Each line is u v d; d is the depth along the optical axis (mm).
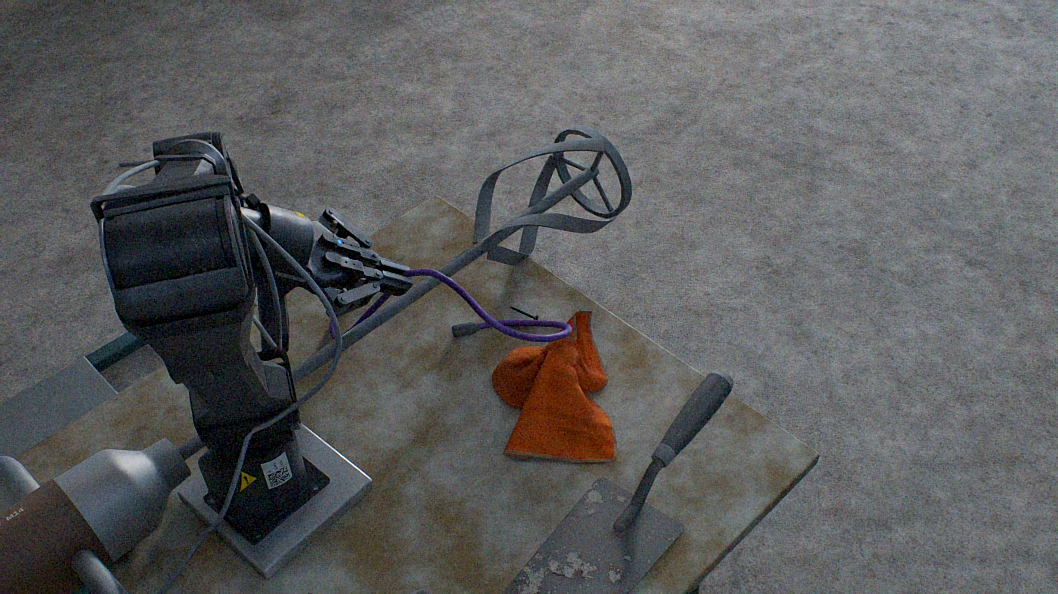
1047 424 1838
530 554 1004
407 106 2521
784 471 1063
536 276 1262
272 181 2338
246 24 2787
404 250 1298
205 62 2668
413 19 2788
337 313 1044
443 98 2540
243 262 693
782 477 1058
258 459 962
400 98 2544
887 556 1667
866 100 2500
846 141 2394
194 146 900
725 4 2808
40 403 1836
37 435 1788
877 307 2038
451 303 1234
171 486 1011
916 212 2224
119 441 1106
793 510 1729
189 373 731
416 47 2695
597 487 1052
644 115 2477
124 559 1009
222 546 1017
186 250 675
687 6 2805
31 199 2312
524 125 2460
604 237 2190
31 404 1835
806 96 2516
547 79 2586
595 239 2187
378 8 2829
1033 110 2460
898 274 2099
